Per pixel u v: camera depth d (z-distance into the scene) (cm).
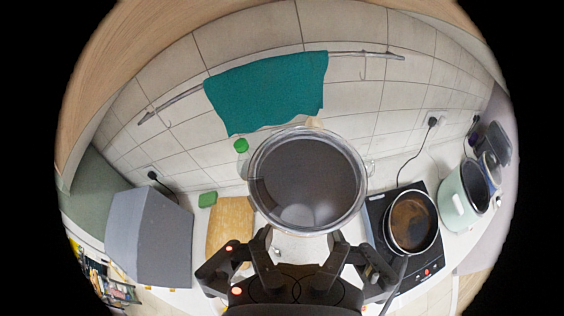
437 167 45.5
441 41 14.3
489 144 22.7
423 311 36.0
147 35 5.5
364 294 5.8
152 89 23.7
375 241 33.3
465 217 19.4
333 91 32.2
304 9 17.2
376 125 41.1
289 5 16.4
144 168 44.7
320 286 6.1
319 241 42.4
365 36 20.8
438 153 49.2
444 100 30.8
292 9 17.2
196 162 46.9
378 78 28.8
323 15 18.1
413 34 16.9
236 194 58.3
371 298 5.3
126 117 26.2
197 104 30.7
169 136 36.3
